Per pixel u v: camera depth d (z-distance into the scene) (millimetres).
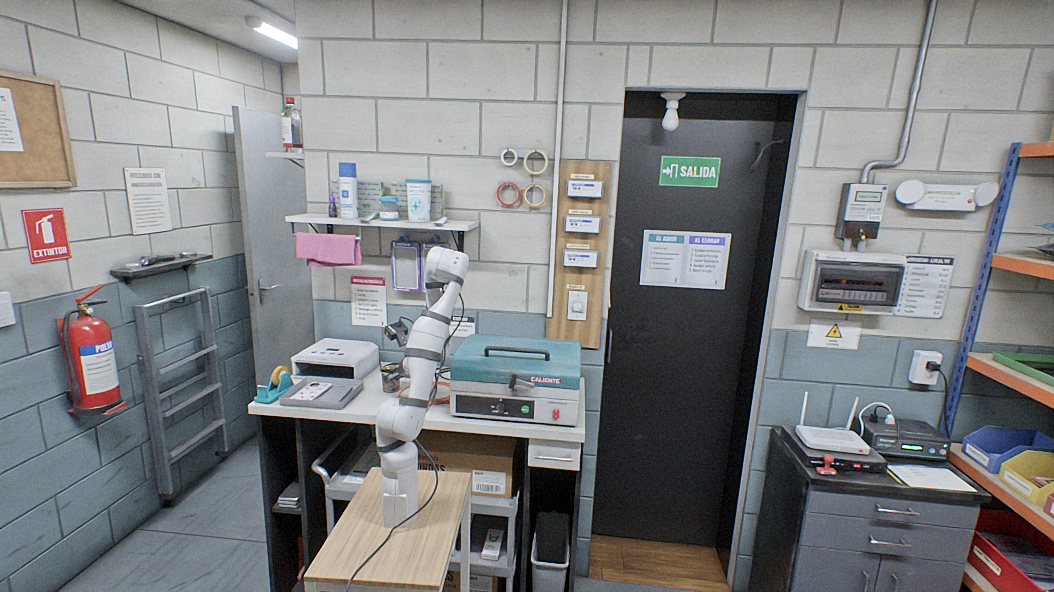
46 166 1934
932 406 1928
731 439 2316
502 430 1625
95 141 2138
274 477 1852
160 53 2432
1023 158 1716
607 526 2502
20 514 1937
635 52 1768
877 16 1669
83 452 2165
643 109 2065
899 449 1802
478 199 1937
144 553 2305
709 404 2310
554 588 1781
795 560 1780
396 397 1797
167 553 2309
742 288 2181
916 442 1790
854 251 1836
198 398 2655
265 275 3047
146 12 2346
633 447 2396
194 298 2728
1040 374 1569
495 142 1884
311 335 3656
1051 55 1645
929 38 1649
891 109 1728
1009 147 1713
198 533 2437
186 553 2312
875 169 1773
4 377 1851
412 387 1265
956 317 1849
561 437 1608
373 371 2020
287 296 3305
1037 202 1741
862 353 1912
